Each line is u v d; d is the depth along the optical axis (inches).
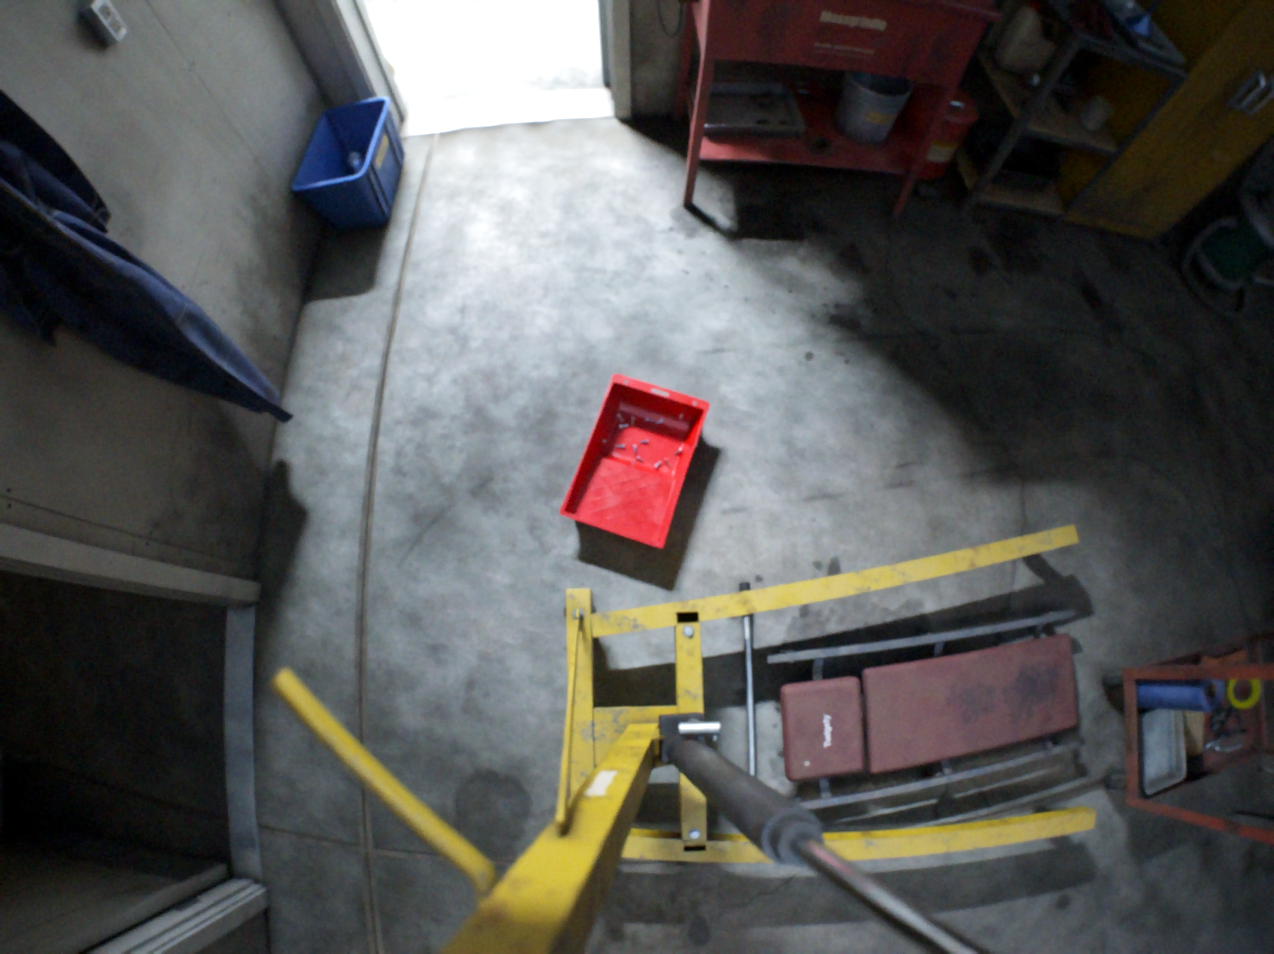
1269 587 57.20
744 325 67.65
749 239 71.35
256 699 55.35
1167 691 43.47
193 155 43.30
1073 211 69.50
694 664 50.88
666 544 60.47
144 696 54.73
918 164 62.68
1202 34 36.78
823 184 74.53
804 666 56.83
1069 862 48.94
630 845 46.23
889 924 12.76
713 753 34.53
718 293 68.92
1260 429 64.56
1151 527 60.30
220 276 51.22
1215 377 67.05
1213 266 68.54
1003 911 47.85
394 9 91.54
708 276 69.64
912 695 52.32
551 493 62.02
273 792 52.39
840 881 16.01
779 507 61.50
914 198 74.29
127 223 36.33
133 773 51.80
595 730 49.25
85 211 29.91
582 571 59.72
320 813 51.99
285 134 59.37
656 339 67.10
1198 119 46.20
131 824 49.80
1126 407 65.16
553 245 71.14
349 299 69.46
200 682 55.61
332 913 48.59
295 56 57.42
